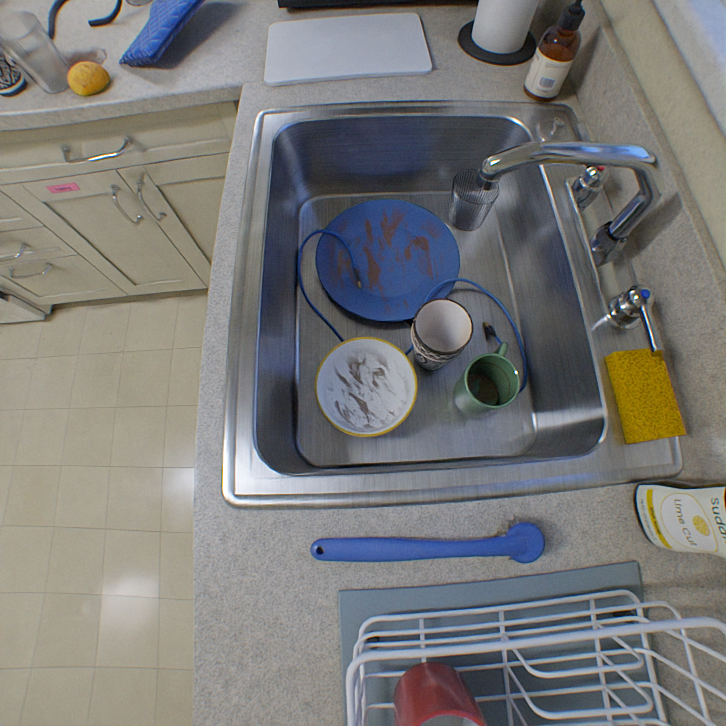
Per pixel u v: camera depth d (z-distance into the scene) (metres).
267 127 0.584
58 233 1.001
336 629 0.372
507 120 0.592
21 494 1.275
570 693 0.342
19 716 1.063
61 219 0.947
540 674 0.271
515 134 0.604
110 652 1.116
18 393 1.399
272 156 0.565
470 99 0.603
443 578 0.387
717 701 0.342
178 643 1.127
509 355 0.650
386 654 0.255
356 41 0.646
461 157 0.674
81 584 1.181
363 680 0.321
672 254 0.440
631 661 0.349
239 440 0.432
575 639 0.254
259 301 0.487
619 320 0.454
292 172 0.667
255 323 0.476
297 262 0.702
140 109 0.652
